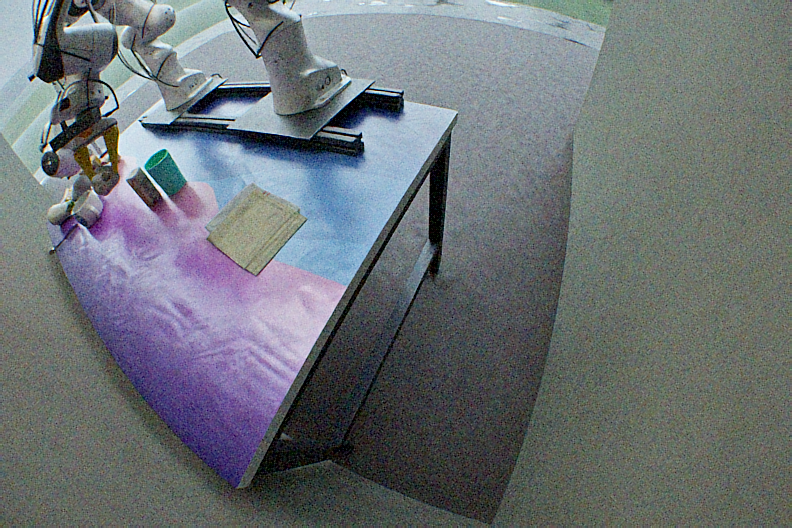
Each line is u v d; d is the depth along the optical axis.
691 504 0.173
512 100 2.048
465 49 2.694
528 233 1.372
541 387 0.978
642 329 0.477
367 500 0.634
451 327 1.156
